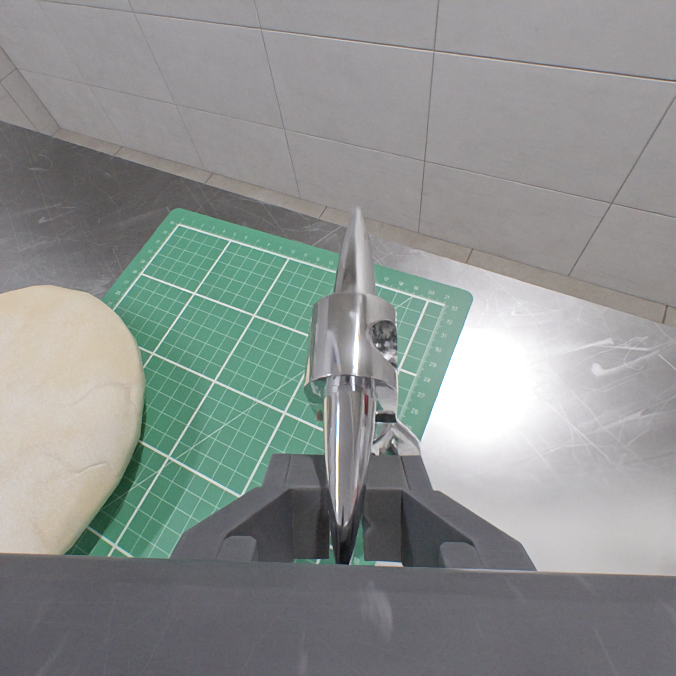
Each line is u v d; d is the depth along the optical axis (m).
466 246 1.339
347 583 0.055
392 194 1.316
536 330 0.249
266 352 0.267
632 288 1.155
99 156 0.404
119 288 0.313
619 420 0.219
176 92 1.432
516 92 0.899
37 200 0.386
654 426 0.215
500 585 0.054
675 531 0.192
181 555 0.071
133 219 0.353
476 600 0.051
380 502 0.091
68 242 0.352
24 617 0.051
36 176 0.404
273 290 0.290
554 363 0.238
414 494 0.087
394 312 0.102
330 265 0.292
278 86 1.198
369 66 1.015
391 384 0.091
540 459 0.216
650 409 0.219
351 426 0.088
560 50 0.801
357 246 0.112
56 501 0.202
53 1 1.374
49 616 0.051
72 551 0.227
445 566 0.067
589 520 0.200
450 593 0.052
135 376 0.237
